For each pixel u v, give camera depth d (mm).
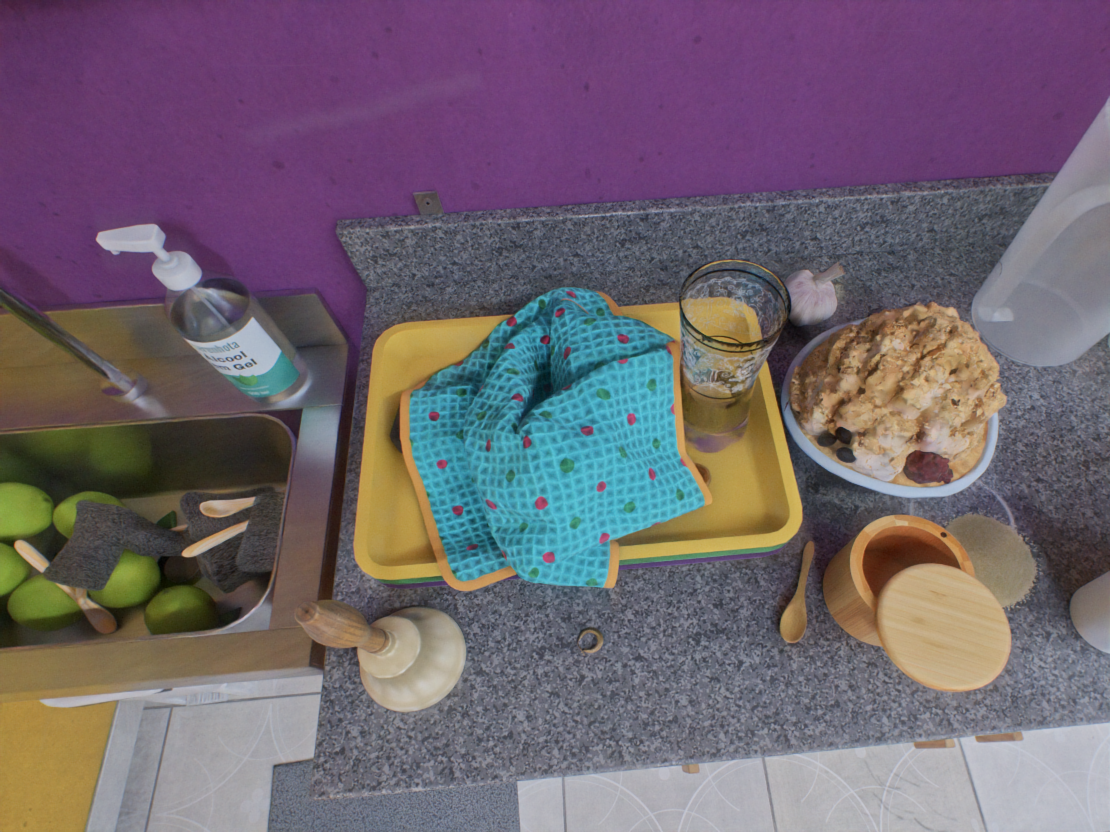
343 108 452
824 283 540
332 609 307
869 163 535
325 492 601
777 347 562
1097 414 529
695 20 418
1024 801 1248
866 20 428
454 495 465
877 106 487
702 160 518
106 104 435
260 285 603
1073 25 444
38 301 598
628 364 400
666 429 436
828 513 490
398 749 417
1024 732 1305
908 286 592
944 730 420
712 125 490
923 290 590
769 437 469
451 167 504
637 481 407
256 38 405
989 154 538
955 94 484
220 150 473
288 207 525
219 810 1250
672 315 522
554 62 435
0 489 641
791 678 435
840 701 429
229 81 428
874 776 1270
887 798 1252
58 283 579
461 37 415
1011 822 1232
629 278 599
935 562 431
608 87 455
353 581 468
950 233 596
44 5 379
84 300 601
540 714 426
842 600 424
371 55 421
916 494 451
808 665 439
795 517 437
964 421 418
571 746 417
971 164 546
